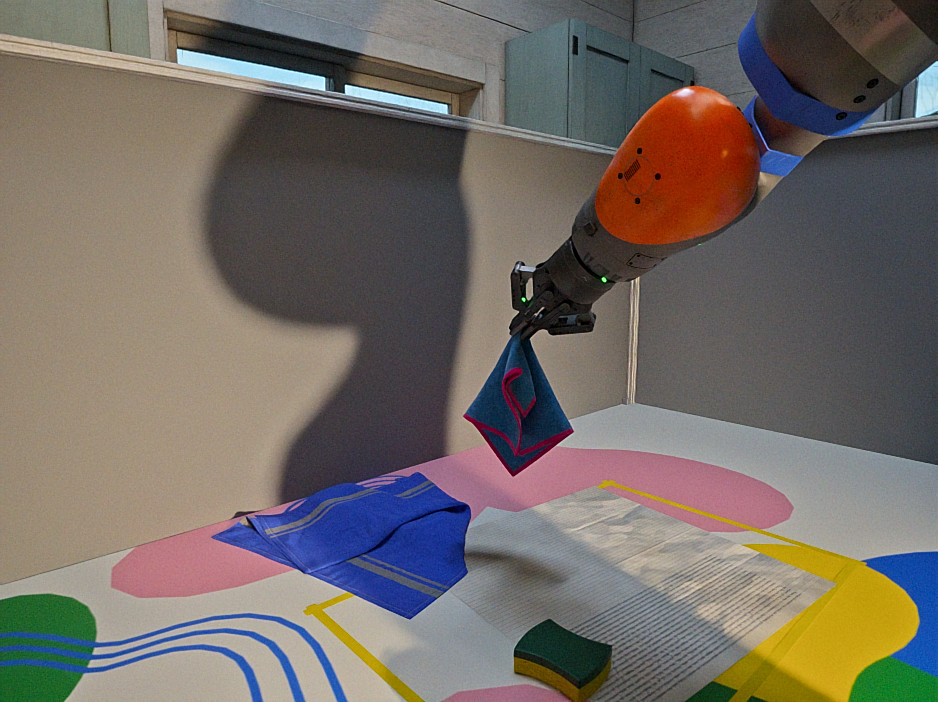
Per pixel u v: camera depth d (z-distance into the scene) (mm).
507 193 1326
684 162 505
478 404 832
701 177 502
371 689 597
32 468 788
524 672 617
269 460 1022
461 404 1310
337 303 1074
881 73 412
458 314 1272
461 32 2022
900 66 408
